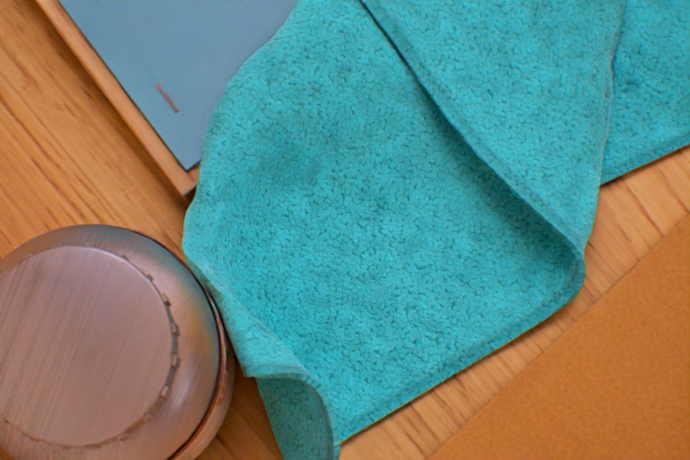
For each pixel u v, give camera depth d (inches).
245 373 15.56
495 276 17.07
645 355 16.90
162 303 14.15
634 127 17.36
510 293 17.05
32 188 17.37
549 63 16.87
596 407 16.80
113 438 14.06
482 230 17.10
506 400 16.82
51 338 14.08
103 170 17.40
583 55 16.86
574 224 16.64
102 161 17.42
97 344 14.07
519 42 16.88
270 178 16.77
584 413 16.79
